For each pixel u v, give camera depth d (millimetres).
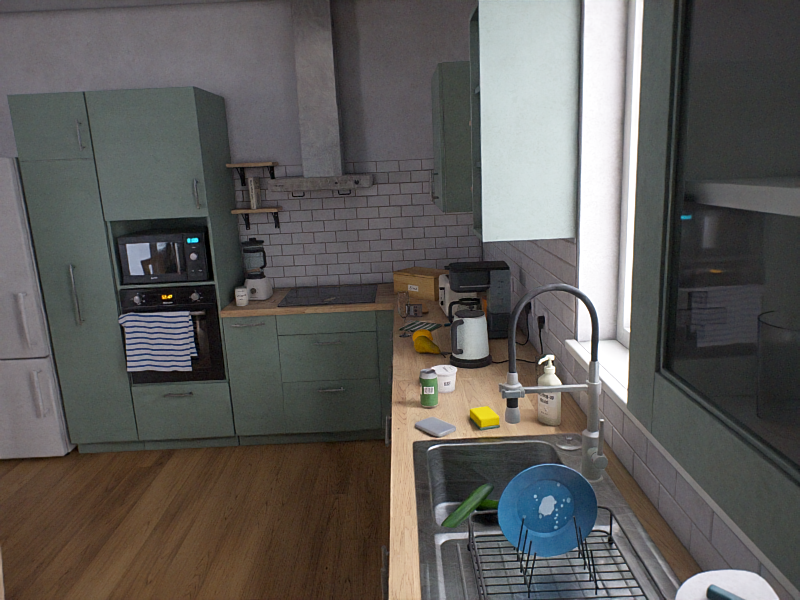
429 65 3833
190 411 3704
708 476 451
